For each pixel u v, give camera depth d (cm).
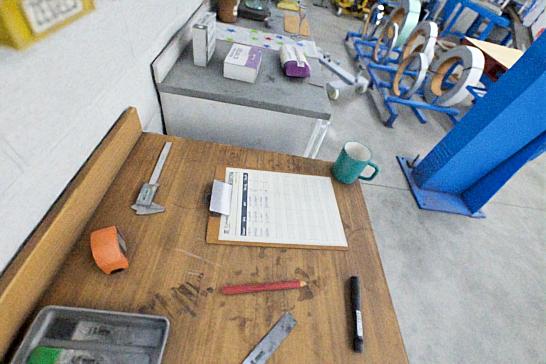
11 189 33.2
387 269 145.2
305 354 39.0
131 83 61.7
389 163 213.3
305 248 51.5
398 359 40.8
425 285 142.4
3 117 30.5
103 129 52.6
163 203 52.9
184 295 41.7
